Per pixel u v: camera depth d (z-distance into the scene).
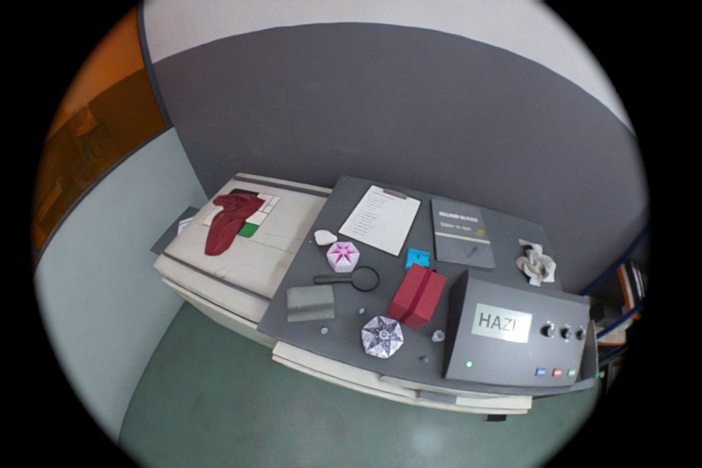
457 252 0.663
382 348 0.441
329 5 0.518
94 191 0.742
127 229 1.008
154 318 1.290
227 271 0.708
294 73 0.752
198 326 1.468
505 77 0.522
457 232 0.720
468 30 0.458
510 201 0.859
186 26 0.618
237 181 1.052
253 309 0.623
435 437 0.992
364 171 1.024
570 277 1.015
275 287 0.674
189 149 1.269
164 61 0.780
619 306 0.771
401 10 0.480
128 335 1.051
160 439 0.831
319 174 1.123
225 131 1.076
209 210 0.911
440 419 1.070
